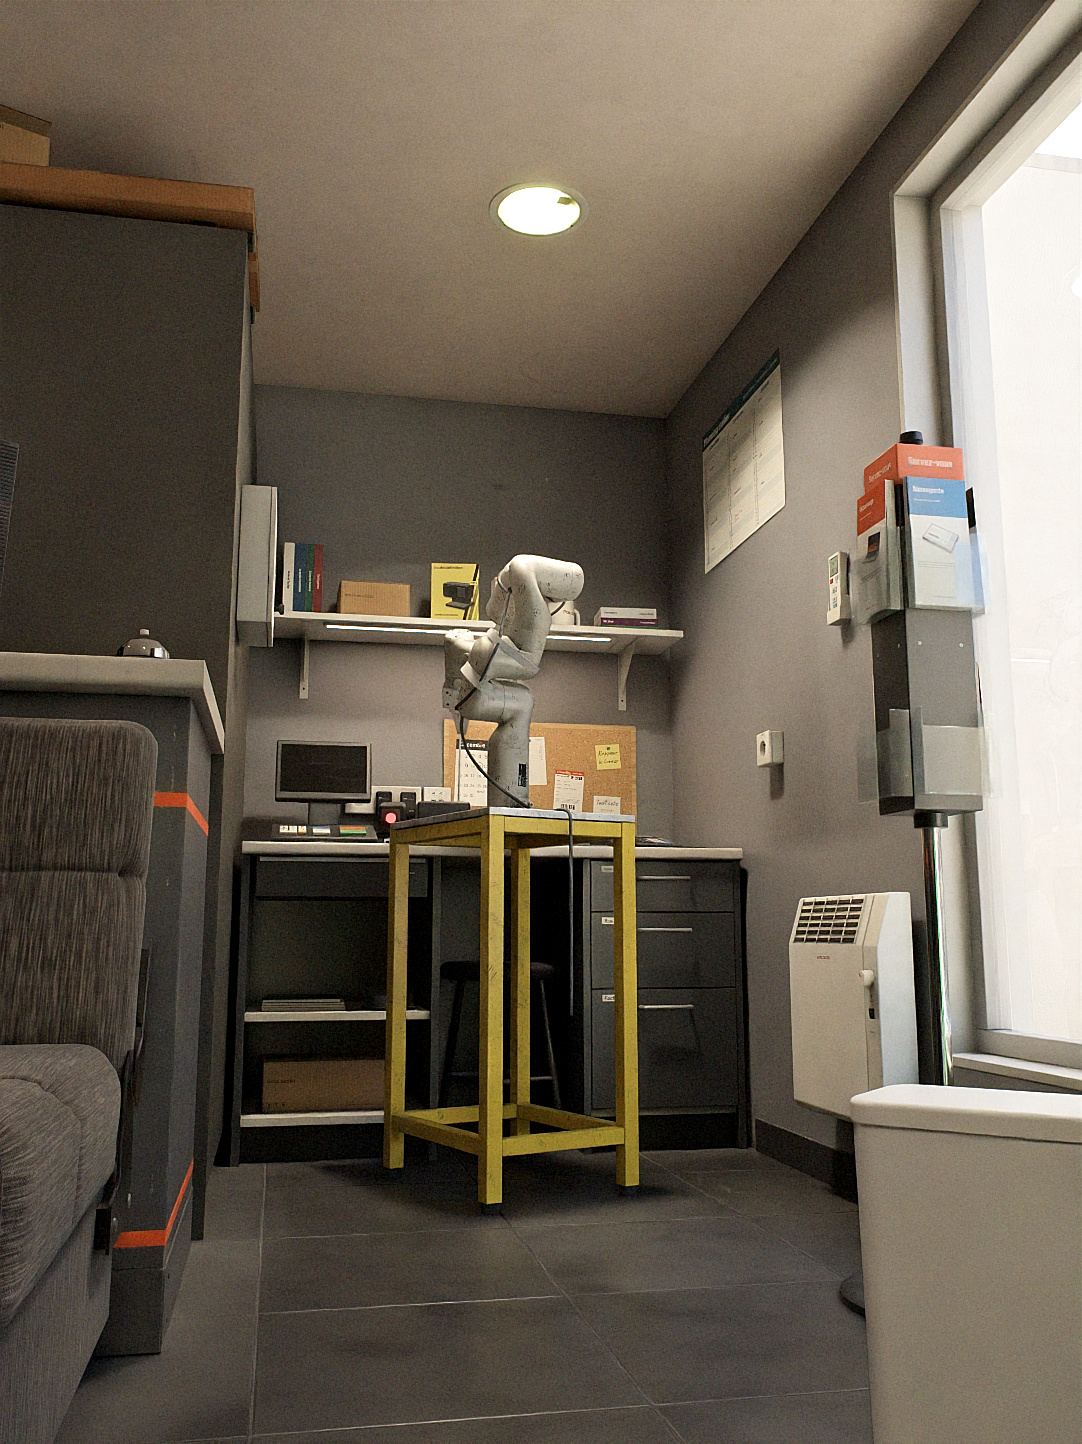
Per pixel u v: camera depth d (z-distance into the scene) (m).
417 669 3.827
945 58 2.400
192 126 2.638
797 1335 1.694
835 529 2.813
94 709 1.734
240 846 3.490
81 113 2.596
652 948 3.186
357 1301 1.849
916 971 2.388
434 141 2.687
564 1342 1.664
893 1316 1.191
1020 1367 1.125
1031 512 4.588
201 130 2.651
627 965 2.664
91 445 2.412
